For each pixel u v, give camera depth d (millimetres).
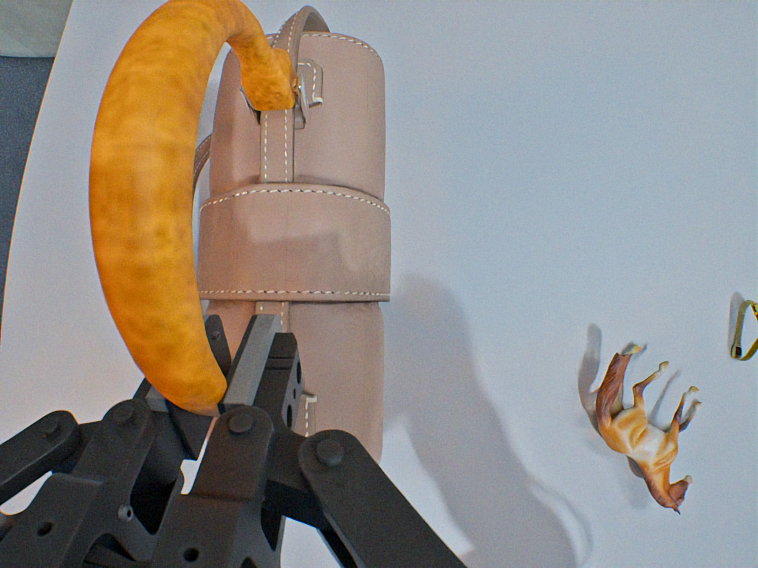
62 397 456
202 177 468
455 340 473
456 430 471
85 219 462
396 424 469
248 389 89
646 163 486
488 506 470
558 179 481
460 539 468
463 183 477
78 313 459
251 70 123
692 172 488
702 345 483
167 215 58
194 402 79
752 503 482
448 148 477
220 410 86
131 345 64
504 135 480
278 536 77
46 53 1328
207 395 79
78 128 463
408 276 473
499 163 479
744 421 484
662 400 480
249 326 109
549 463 473
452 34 481
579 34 487
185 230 64
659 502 431
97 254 56
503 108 480
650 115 488
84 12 466
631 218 483
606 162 483
